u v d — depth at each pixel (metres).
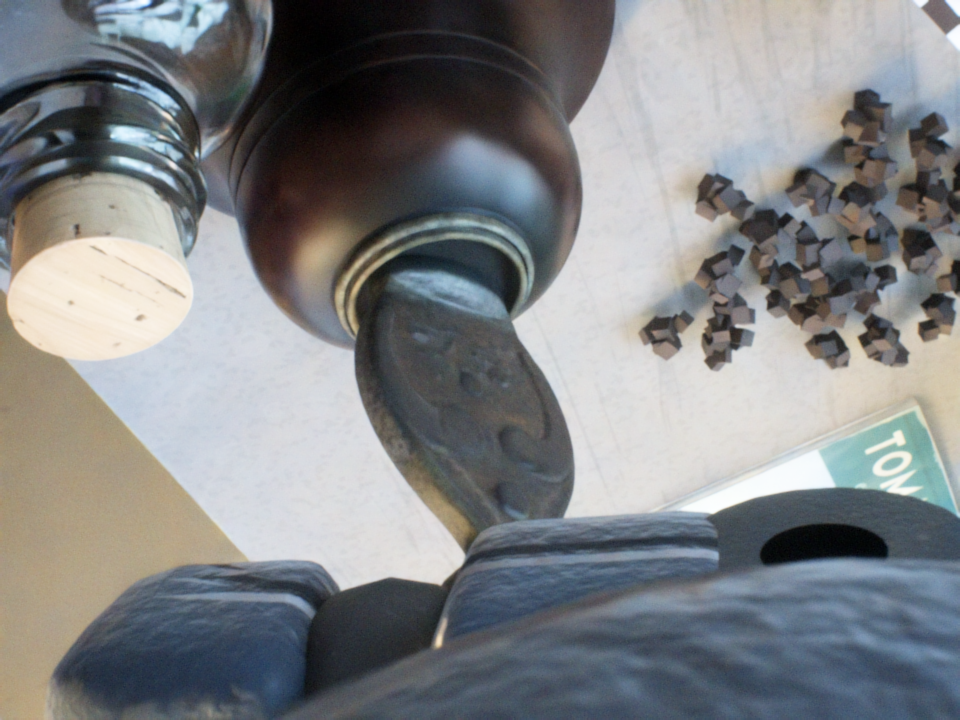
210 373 0.287
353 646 0.078
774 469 0.360
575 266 0.288
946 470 0.387
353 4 0.189
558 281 0.290
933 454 0.373
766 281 0.295
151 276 0.119
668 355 0.301
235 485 0.318
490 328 0.189
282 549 0.343
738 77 0.258
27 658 1.079
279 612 0.081
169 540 1.104
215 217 0.255
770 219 0.283
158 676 0.078
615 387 0.323
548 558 0.079
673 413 0.336
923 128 0.272
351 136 0.178
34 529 1.148
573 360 0.312
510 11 0.198
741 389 0.335
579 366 0.314
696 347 0.318
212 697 0.077
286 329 0.282
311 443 0.313
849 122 0.260
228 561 1.078
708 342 0.307
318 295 0.189
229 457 0.310
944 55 0.266
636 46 0.247
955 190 0.284
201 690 0.077
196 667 0.077
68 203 0.118
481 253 0.187
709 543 0.078
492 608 0.075
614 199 0.275
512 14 0.198
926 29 0.260
